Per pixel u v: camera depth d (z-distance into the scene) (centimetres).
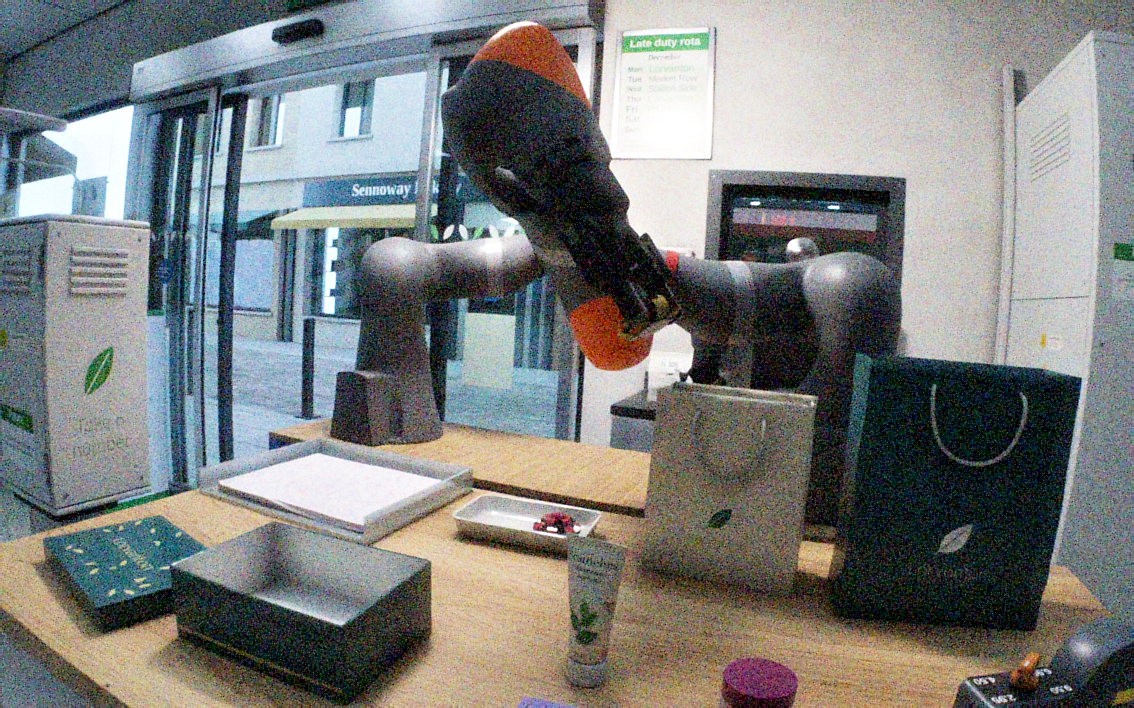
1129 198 108.2
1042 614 62.4
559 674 53.4
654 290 64.5
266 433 478.0
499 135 63.6
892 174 183.4
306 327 538.1
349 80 270.6
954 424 61.2
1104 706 29.8
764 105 195.5
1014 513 59.3
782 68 192.6
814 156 191.4
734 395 81.3
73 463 78.2
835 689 51.1
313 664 46.0
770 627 63.2
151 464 278.8
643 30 205.7
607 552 51.6
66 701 46.4
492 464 124.0
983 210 174.4
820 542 92.2
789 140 193.6
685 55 202.1
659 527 77.2
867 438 63.8
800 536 76.5
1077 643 32.1
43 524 84.3
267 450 429.9
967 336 178.5
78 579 52.1
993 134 171.4
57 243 73.7
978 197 174.7
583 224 57.1
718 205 202.3
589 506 106.3
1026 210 157.5
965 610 61.2
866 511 64.0
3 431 80.4
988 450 60.0
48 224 72.0
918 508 62.2
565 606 66.9
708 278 97.8
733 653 57.9
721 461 74.1
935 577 62.0
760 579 72.3
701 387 83.1
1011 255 168.8
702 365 168.0
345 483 97.6
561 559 79.8
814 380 102.6
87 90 323.1
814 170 191.7
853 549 64.6
